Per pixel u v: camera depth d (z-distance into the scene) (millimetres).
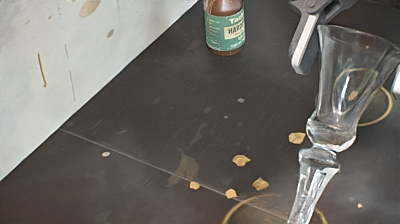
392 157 977
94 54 1055
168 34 1152
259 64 1099
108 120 1046
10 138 980
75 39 1019
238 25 1093
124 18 1080
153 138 1021
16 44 945
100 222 938
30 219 947
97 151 1012
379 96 1046
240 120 1032
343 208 930
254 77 1083
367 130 1008
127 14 1083
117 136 1026
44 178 987
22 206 960
